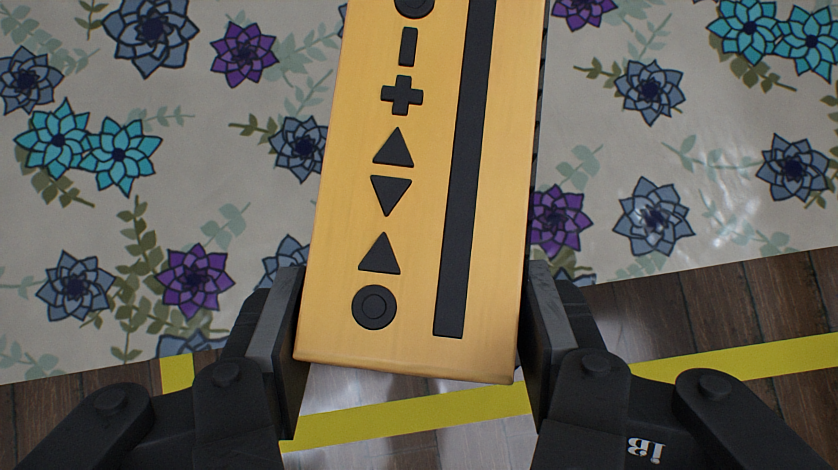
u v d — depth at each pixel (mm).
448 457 512
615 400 104
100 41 569
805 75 560
